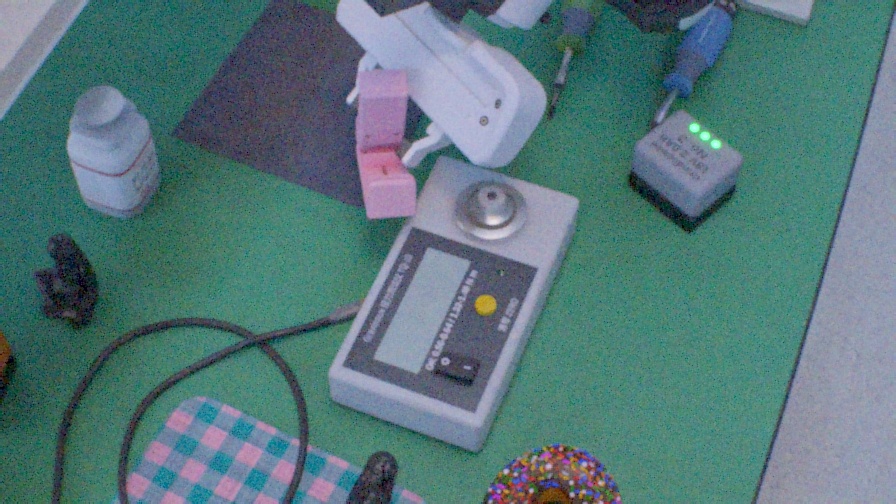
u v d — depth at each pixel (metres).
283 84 1.297
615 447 1.099
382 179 1.116
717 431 1.108
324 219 1.216
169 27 1.340
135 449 1.090
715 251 1.204
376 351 1.085
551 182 1.242
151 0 1.361
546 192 1.173
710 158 1.186
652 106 1.293
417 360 1.081
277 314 1.162
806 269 1.196
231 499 1.067
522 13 1.094
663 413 1.117
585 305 1.172
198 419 1.104
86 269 1.128
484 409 1.060
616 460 1.093
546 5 1.107
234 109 1.282
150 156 1.192
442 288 1.117
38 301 1.164
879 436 1.951
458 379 1.073
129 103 1.155
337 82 1.301
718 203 1.216
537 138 1.270
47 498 1.064
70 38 1.332
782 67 1.325
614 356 1.145
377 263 1.192
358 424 1.107
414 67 1.138
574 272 1.190
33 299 1.165
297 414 1.111
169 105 1.285
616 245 1.206
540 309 1.152
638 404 1.121
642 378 1.134
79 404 1.111
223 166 1.246
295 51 1.323
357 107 1.177
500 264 1.132
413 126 1.273
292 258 1.193
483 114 1.105
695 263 1.197
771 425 1.112
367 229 1.211
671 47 1.335
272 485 1.074
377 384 1.070
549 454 1.043
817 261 1.201
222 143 1.260
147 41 1.330
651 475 1.086
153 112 1.280
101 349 1.140
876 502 1.894
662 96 1.301
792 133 1.280
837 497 1.898
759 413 1.118
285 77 1.302
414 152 1.148
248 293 1.173
